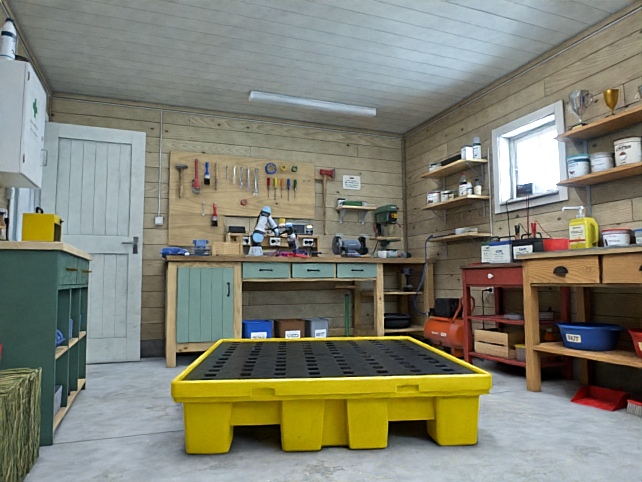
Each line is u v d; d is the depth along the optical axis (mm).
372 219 5000
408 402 1880
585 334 2515
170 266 3657
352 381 1793
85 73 3618
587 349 2521
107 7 2741
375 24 2964
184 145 4337
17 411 1430
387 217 4695
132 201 3951
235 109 4434
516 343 3245
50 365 1893
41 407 1869
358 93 4073
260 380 1772
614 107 2708
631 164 2500
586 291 2942
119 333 3839
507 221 3681
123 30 3005
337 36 3110
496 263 3263
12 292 1865
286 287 4588
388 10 2807
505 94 3729
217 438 1783
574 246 2906
